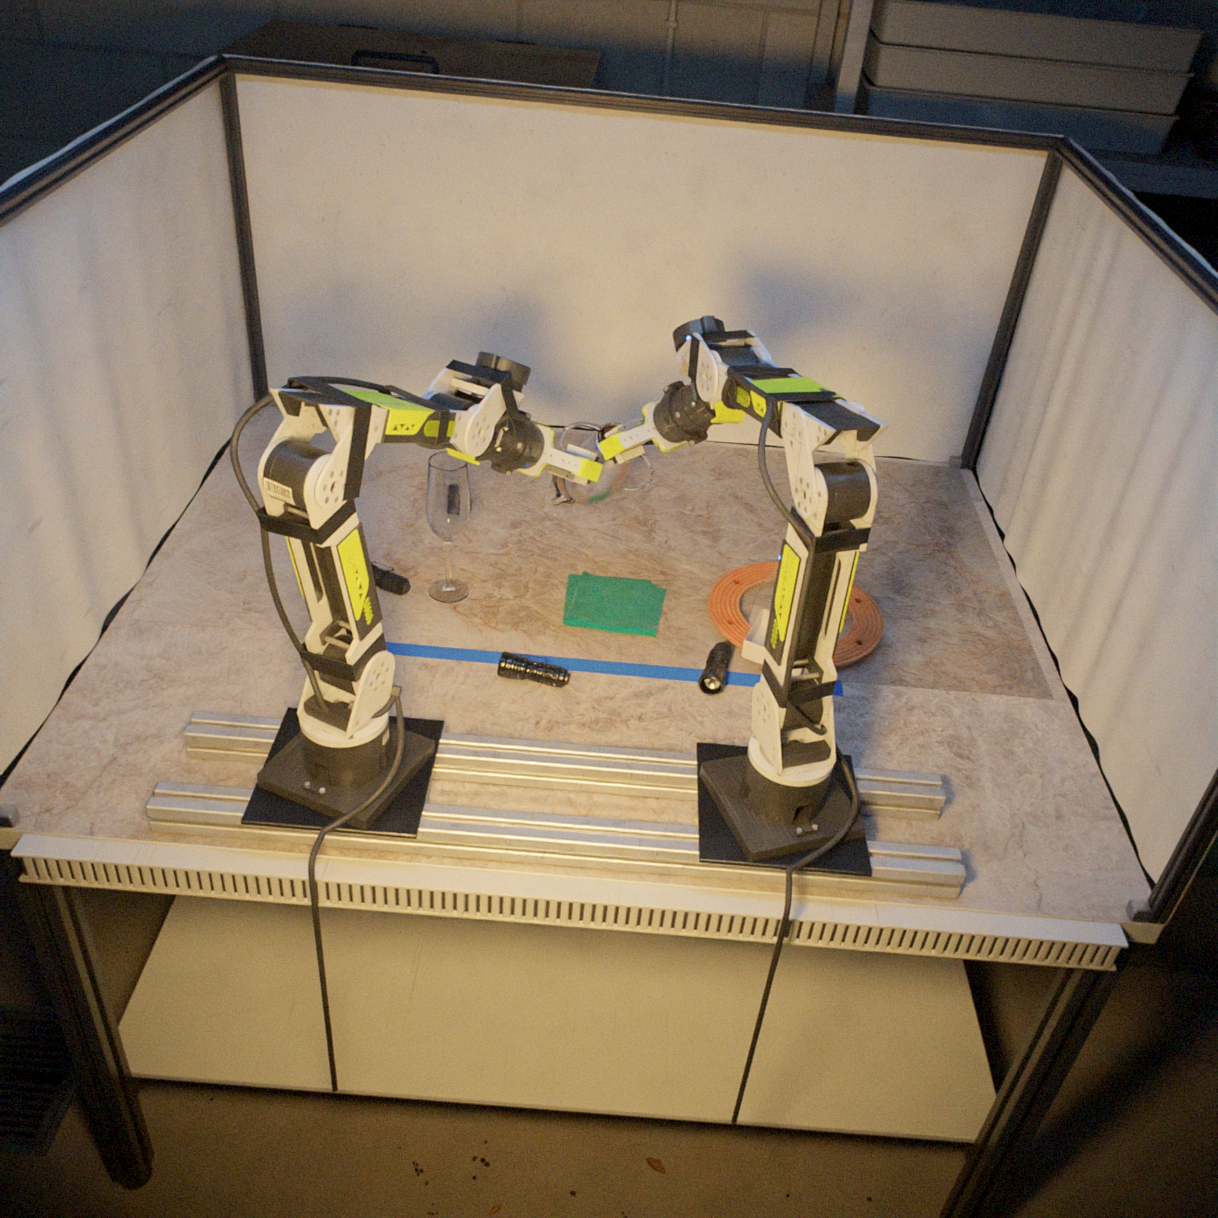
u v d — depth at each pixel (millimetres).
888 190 1858
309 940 1824
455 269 1959
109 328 1488
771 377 1210
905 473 2087
